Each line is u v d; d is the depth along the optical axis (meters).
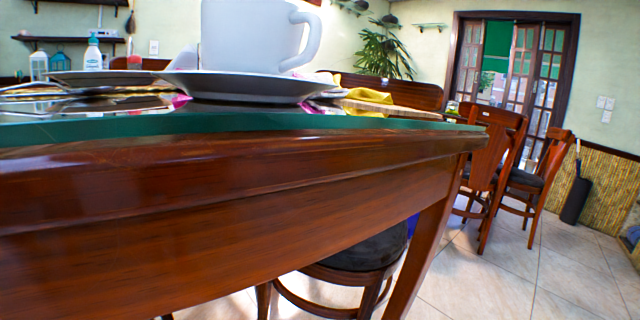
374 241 0.512
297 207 0.154
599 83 1.434
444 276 1.049
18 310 0.055
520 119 1.001
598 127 1.499
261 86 0.118
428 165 0.268
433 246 0.394
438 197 0.330
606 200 1.469
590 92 1.516
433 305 0.866
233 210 0.124
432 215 0.385
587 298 0.785
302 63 0.136
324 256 0.191
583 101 1.584
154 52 1.600
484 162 1.129
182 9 1.622
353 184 0.184
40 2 0.895
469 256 1.215
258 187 0.098
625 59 1.210
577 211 1.590
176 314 0.670
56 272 0.067
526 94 2.109
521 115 0.990
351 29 2.898
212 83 0.111
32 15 0.888
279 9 0.125
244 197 0.097
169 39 1.649
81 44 1.194
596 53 1.403
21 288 0.056
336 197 0.176
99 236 0.079
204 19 0.126
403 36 3.147
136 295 0.096
